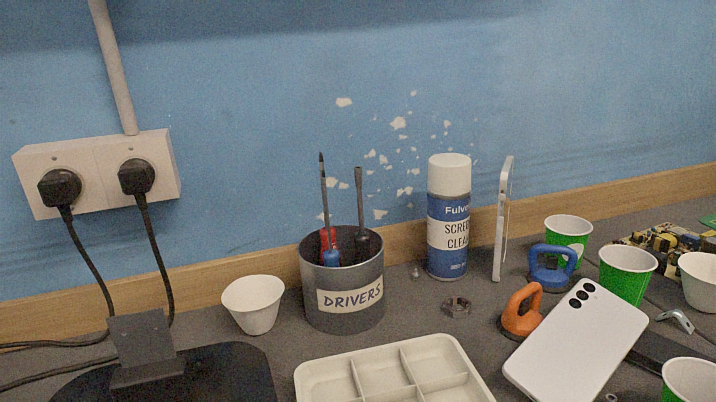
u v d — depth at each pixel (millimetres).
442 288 610
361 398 427
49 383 491
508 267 647
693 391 400
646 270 514
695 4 698
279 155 587
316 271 506
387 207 667
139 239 573
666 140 788
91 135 512
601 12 653
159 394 433
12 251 533
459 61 614
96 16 455
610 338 463
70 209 477
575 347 456
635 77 716
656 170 808
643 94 734
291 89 560
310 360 501
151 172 497
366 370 478
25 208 520
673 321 526
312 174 611
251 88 545
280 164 592
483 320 546
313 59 555
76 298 550
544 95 676
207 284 596
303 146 592
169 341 439
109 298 521
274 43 534
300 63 552
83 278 570
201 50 513
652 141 779
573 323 476
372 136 617
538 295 525
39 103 485
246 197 595
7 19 451
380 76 589
